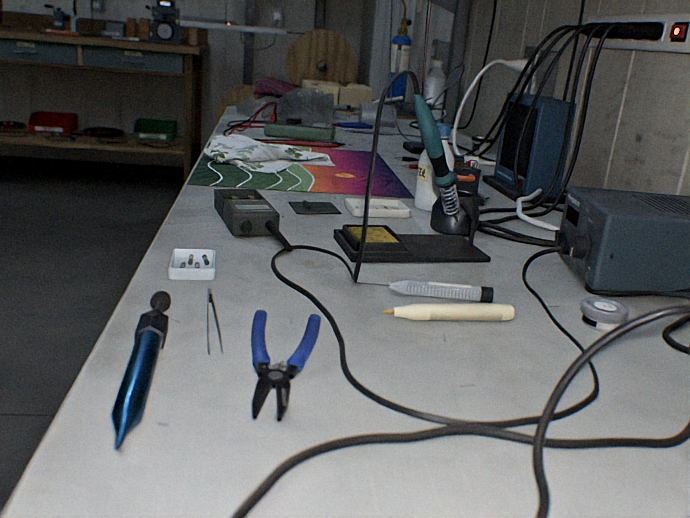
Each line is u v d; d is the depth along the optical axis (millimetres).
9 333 2210
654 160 997
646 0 1039
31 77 4197
